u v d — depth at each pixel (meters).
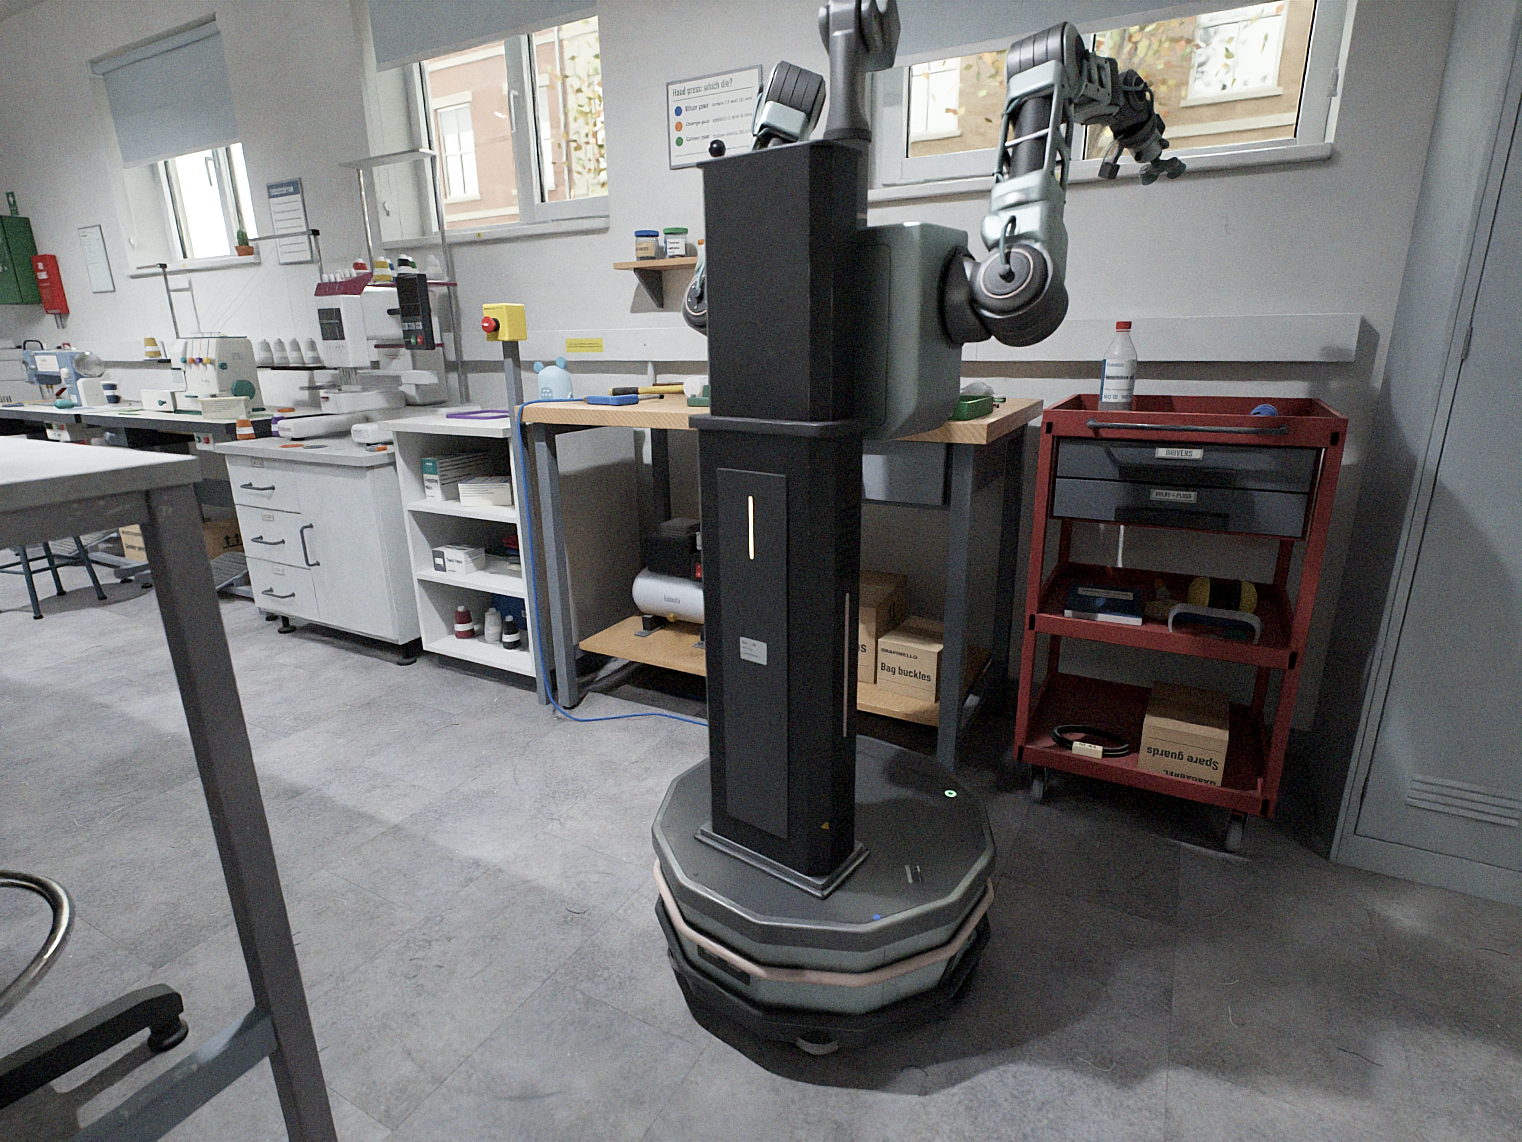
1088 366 1.980
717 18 2.202
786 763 1.115
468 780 1.928
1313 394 1.775
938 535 2.279
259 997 0.935
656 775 1.936
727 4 2.179
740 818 1.200
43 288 4.301
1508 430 1.289
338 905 1.507
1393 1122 1.061
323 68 2.961
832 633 1.043
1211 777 1.573
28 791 1.910
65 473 0.692
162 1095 0.834
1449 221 1.354
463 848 1.670
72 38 3.670
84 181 3.925
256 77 3.146
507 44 2.783
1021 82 1.066
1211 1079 1.128
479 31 2.654
